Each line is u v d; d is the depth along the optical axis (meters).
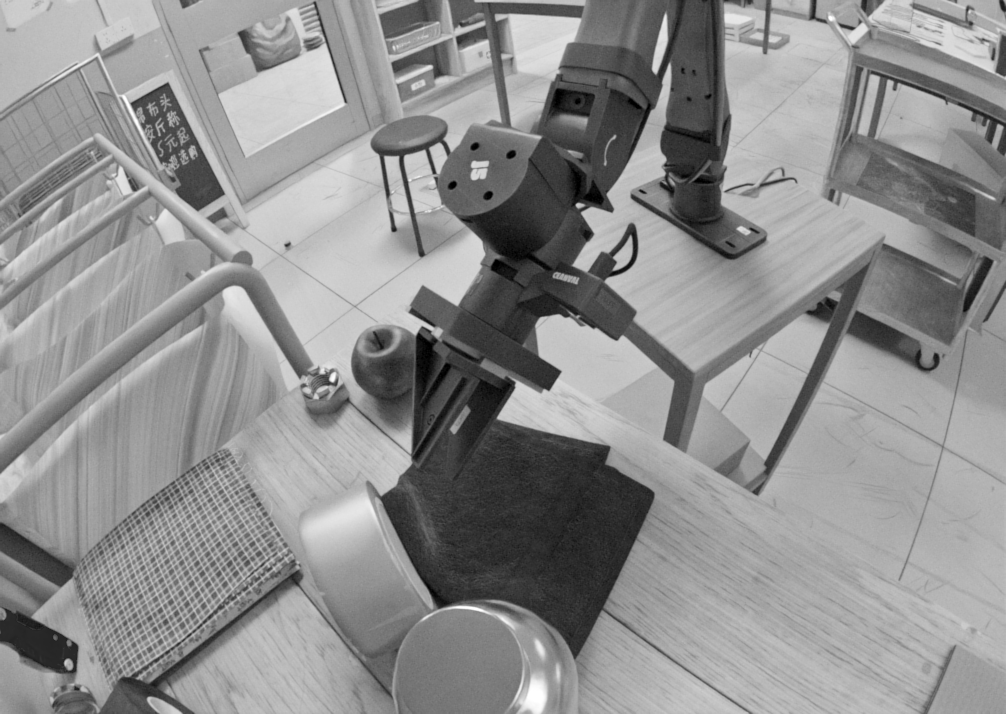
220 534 0.400
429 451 0.337
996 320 1.286
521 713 0.152
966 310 1.326
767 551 0.344
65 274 0.863
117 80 1.800
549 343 1.545
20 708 0.267
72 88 1.660
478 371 0.341
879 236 0.559
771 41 3.348
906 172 1.147
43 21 1.401
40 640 0.308
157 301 0.723
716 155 0.500
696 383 0.485
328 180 2.573
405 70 2.831
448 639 0.149
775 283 0.530
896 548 0.937
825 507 1.051
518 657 0.142
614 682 0.304
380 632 0.280
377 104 2.900
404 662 0.145
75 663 0.337
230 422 0.592
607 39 0.319
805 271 0.536
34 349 0.665
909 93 2.597
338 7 2.400
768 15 2.947
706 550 0.355
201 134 2.056
